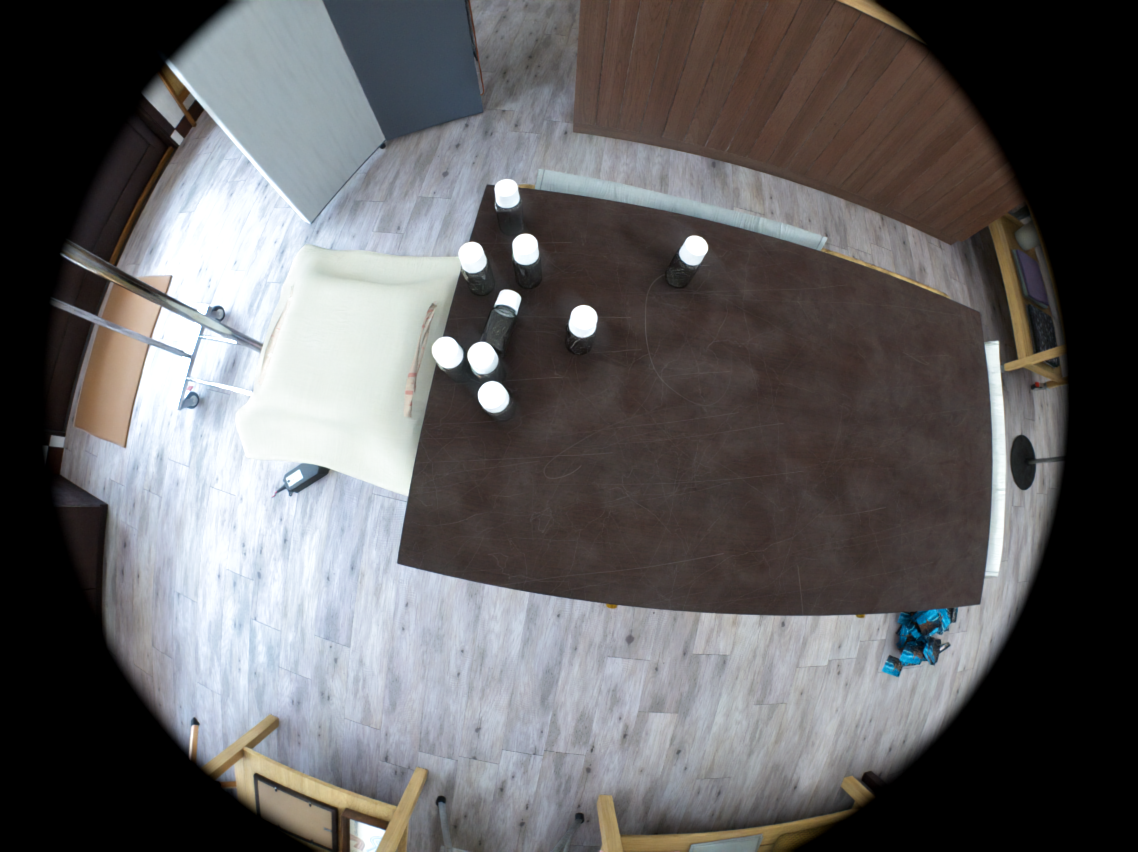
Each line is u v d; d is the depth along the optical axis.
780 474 0.465
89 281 1.325
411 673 1.154
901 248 1.513
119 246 1.467
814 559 0.443
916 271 1.490
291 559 1.220
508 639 1.187
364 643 1.170
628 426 0.475
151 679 1.071
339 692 1.127
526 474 0.463
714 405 0.482
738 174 1.556
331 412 0.637
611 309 0.505
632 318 0.503
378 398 0.633
